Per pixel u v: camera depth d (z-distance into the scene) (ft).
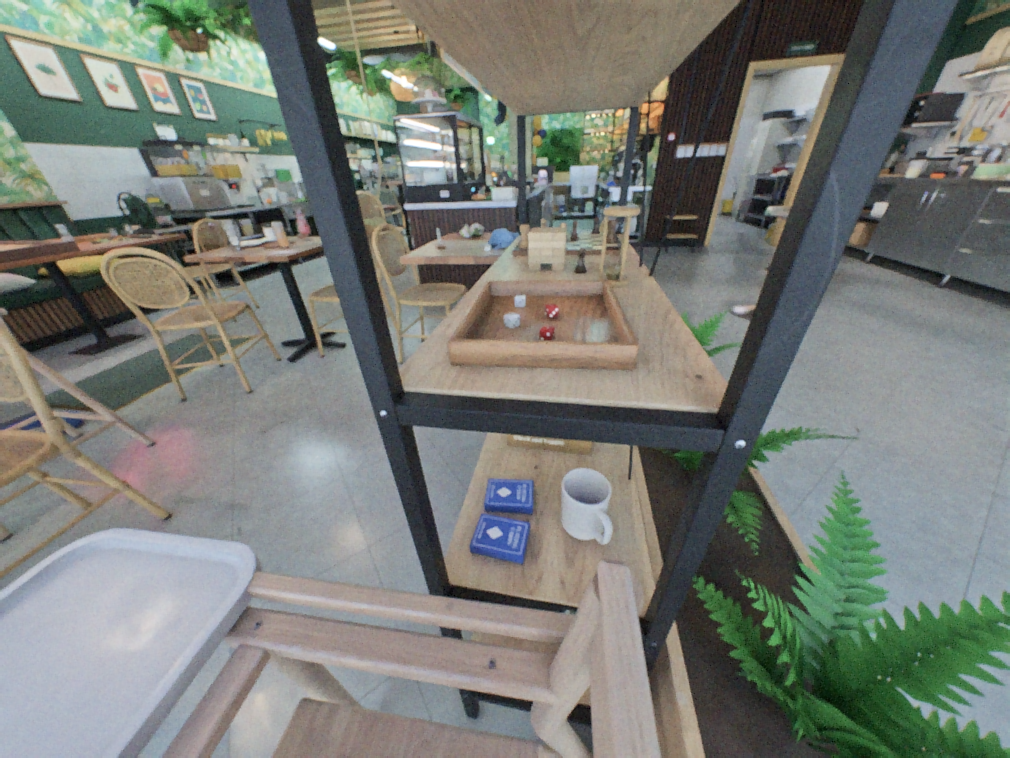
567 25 1.255
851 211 0.607
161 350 6.289
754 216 21.983
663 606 1.364
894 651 1.190
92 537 1.324
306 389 6.887
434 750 1.220
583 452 2.487
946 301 9.610
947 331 7.990
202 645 1.000
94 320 8.954
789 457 4.795
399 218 26.846
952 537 3.704
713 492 1.006
